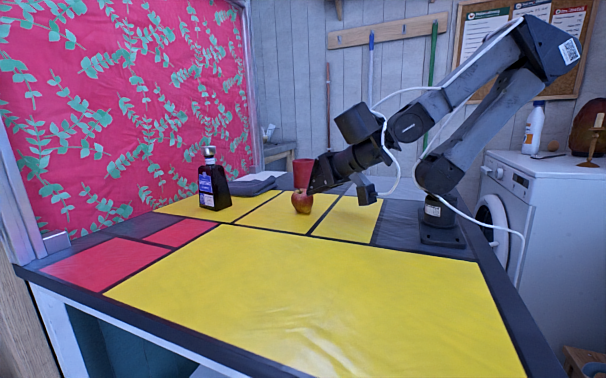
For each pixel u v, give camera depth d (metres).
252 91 1.118
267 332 0.297
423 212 0.604
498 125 0.462
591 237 0.874
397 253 0.451
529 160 1.088
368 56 1.592
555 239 0.914
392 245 0.480
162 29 0.739
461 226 0.545
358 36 1.567
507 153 1.284
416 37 1.473
